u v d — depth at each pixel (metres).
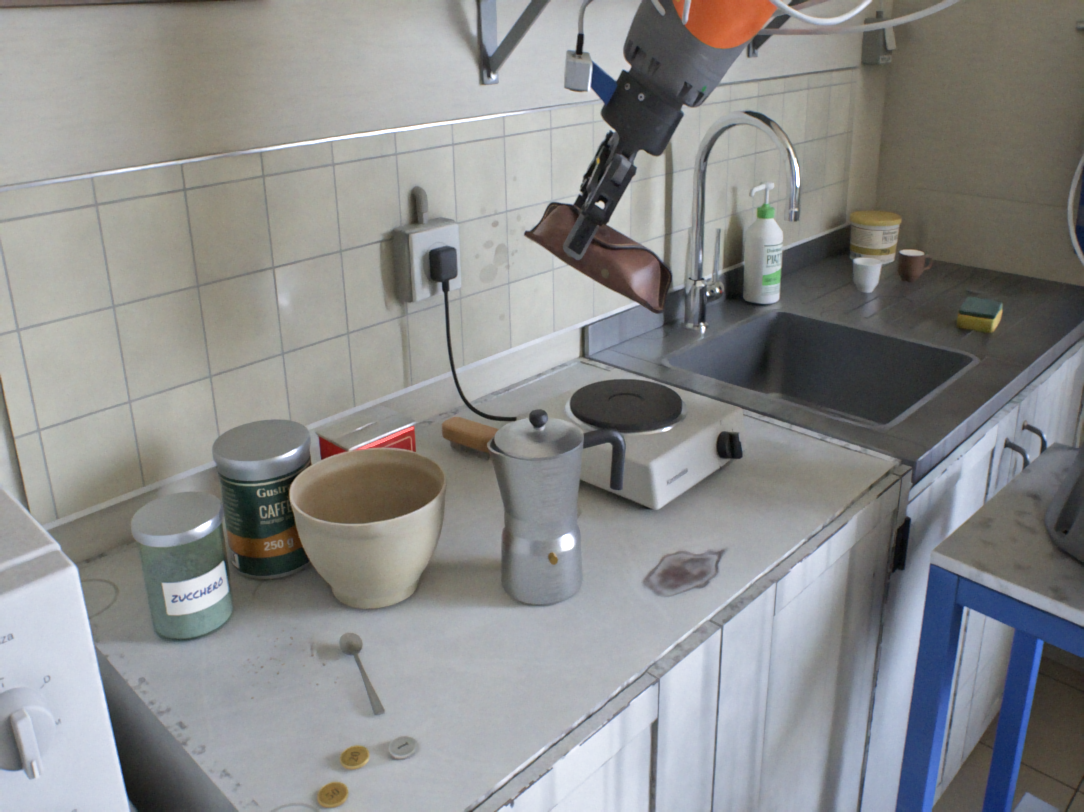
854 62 2.100
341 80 1.158
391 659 0.880
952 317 1.753
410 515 0.894
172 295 1.050
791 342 1.816
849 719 1.258
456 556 1.041
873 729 1.326
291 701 0.828
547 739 0.776
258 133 1.093
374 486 1.033
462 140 1.309
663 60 0.870
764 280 1.830
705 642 0.897
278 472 0.969
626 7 1.509
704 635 0.903
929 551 1.416
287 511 0.986
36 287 0.942
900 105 2.222
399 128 1.226
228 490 0.975
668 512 1.119
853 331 1.716
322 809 0.713
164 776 0.849
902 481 1.193
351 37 1.155
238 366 1.130
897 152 2.256
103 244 0.982
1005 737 1.509
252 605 0.964
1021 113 2.035
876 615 1.246
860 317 1.765
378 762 0.759
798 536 1.058
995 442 1.531
